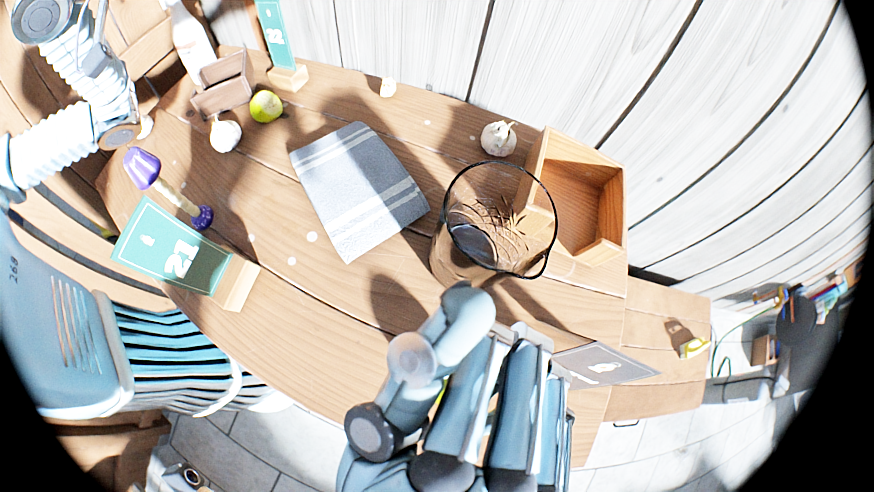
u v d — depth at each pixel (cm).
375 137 38.7
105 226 38.3
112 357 13.9
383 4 42.1
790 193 21.3
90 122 17.4
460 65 47.3
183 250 17.7
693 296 61.5
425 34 44.5
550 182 38.8
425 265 31.4
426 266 31.3
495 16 36.6
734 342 74.8
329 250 31.3
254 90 46.7
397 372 6.4
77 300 12.5
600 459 55.9
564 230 34.2
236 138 37.8
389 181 34.7
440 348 6.4
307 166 35.1
